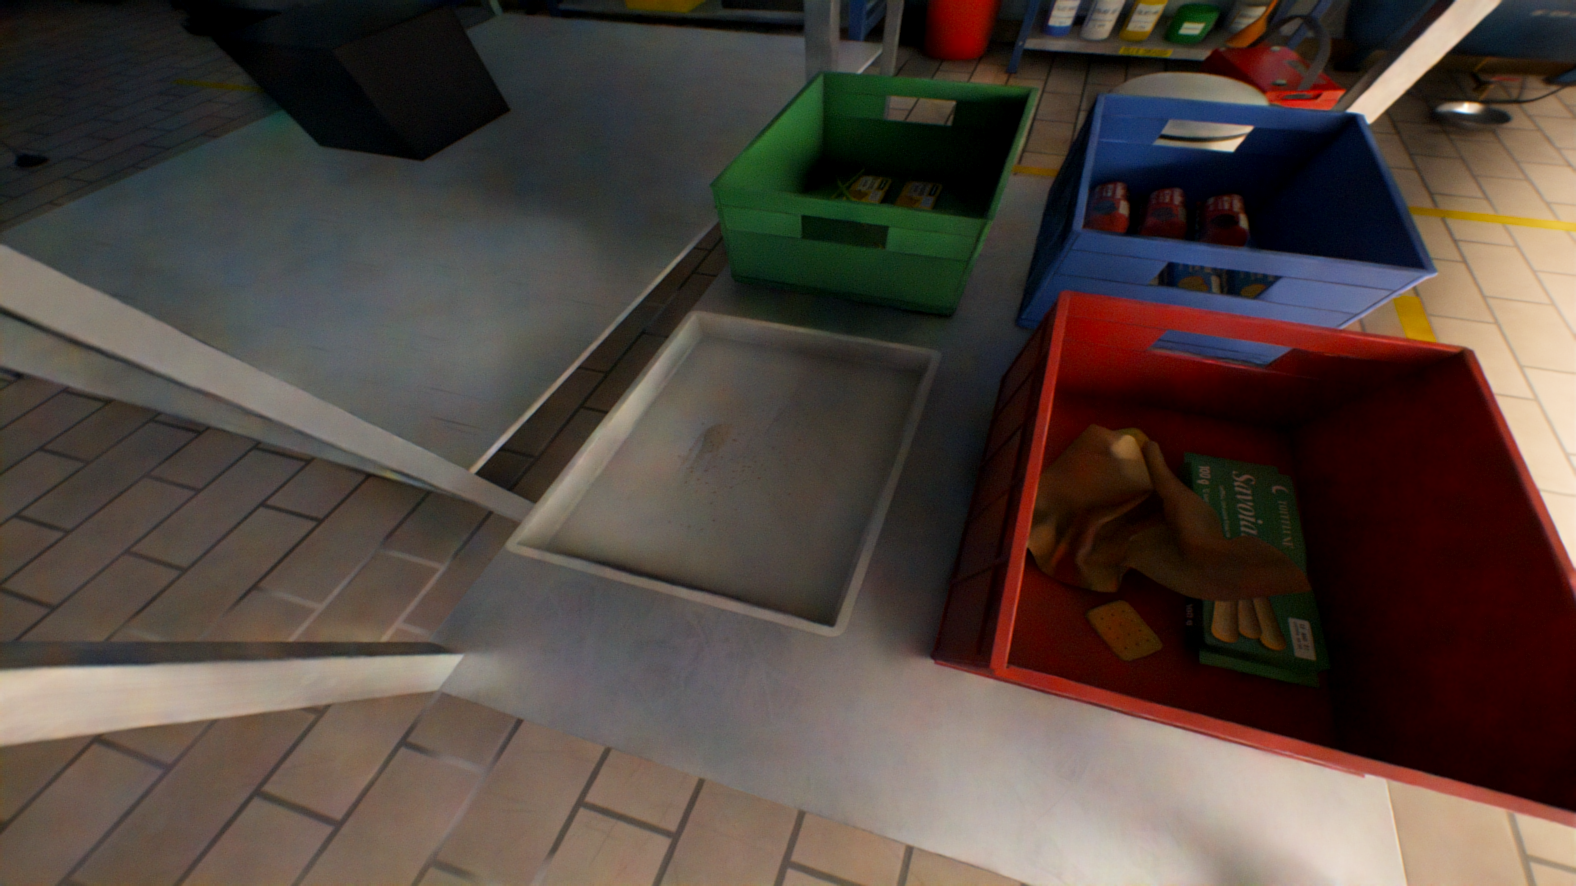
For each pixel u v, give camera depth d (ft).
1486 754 0.931
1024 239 2.408
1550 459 2.643
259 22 2.957
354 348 2.310
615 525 1.579
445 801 1.905
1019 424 1.294
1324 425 1.558
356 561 2.467
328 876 1.787
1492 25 4.294
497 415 2.066
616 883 1.759
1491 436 1.110
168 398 2.160
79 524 2.618
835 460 1.698
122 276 2.663
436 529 2.556
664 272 2.595
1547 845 1.761
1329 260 1.448
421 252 2.725
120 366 2.278
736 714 1.285
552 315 2.409
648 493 1.642
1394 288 1.479
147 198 3.113
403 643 1.296
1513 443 1.082
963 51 5.738
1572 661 0.869
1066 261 1.681
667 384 1.910
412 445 1.532
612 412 1.680
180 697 0.783
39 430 2.985
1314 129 2.027
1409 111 4.879
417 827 1.862
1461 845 1.766
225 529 2.583
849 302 2.177
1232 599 1.219
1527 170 4.234
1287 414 1.621
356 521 2.592
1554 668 0.886
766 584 1.460
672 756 1.236
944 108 5.142
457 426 2.038
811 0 2.138
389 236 2.819
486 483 1.879
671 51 4.311
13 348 2.362
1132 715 1.199
